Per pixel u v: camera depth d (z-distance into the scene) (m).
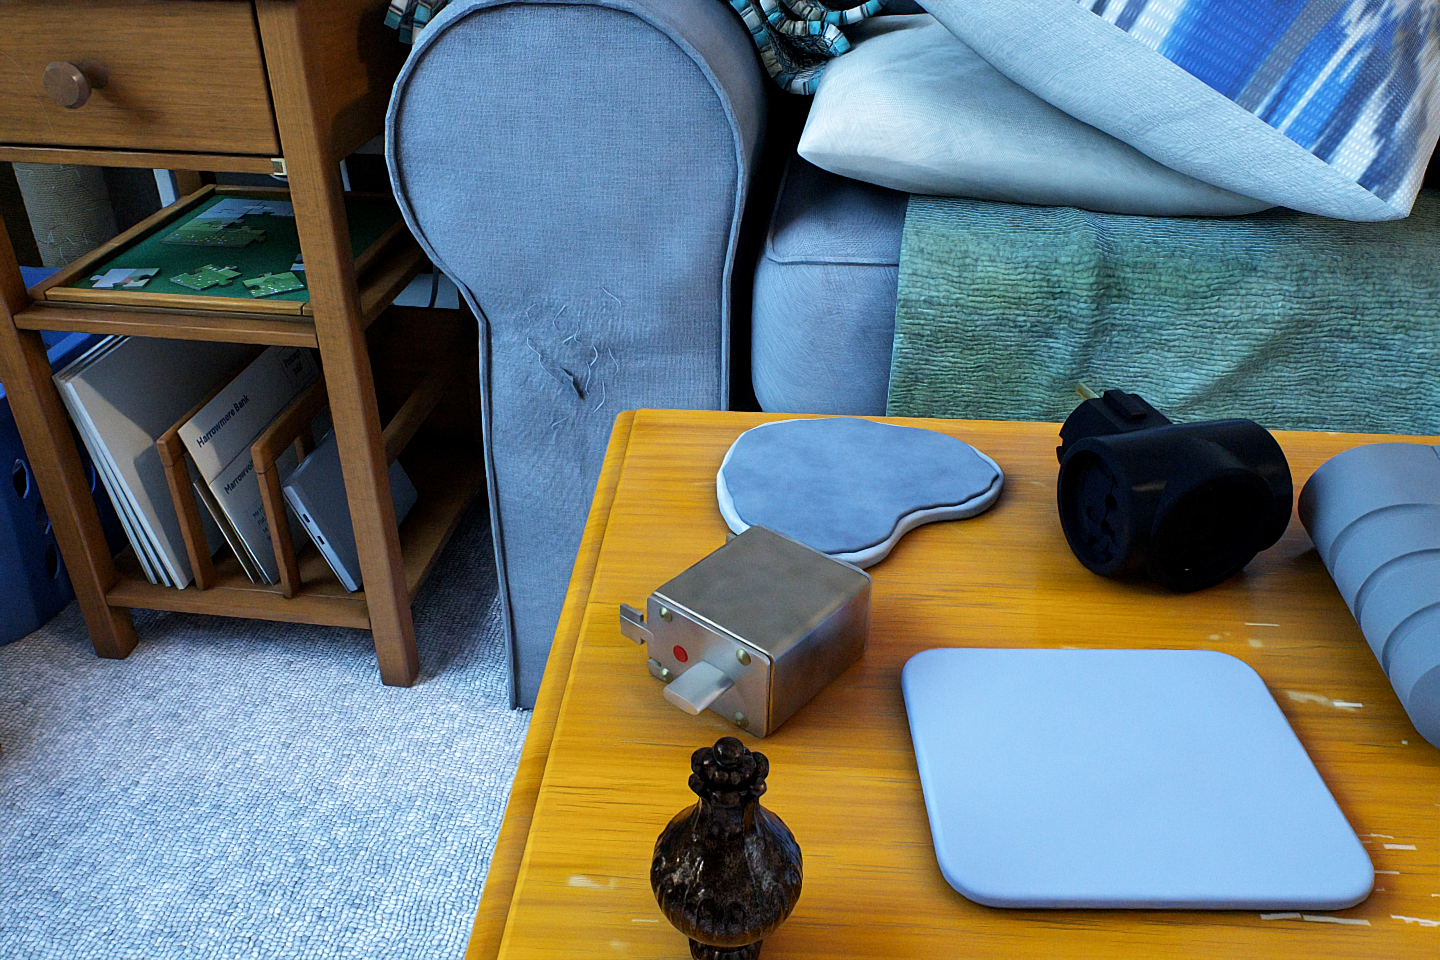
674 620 0.327
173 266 0.974
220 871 0.875
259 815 0.922
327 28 0.802
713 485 0.437
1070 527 0.398
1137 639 0.361
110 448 0.981
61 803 0.931
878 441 0.450
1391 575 0.341
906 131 0.722
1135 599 0.378
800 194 0.831
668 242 0.772
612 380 0.828
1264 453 0.372
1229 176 0.641
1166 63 0.621
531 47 0.723
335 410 0.903
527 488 0.889
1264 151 0.612
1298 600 0.378
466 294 0.813
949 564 0.395
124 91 0.792
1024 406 0.759
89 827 0.910
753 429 0.458
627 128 0.738
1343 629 0.366
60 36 0.778
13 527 1.044
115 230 1.329
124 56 0.779
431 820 0.918
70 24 0.773
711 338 0.808
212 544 1.093
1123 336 0.726
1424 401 0.718
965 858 0.278
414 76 0.743
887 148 0.724
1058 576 0.389
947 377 0.754
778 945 0.266
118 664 1.076
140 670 1.069
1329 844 0.282
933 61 0.763
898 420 0.482
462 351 1.137
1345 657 0.354
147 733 0.999
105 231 1.305
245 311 0.893
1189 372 0.729
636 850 0.290
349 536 1.051
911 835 0.294
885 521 0.402
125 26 0.769
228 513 1.019
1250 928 0.271
